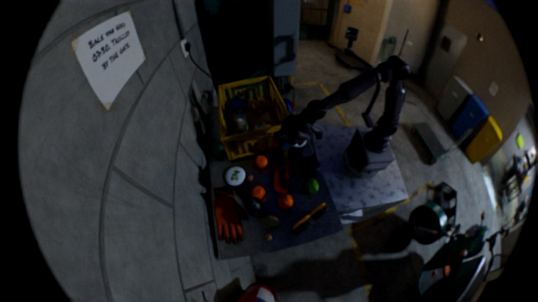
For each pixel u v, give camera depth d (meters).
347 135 0.972
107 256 0.092
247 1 0.772
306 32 3.745
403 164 1.676
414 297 0.671
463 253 0.330
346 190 0.759
